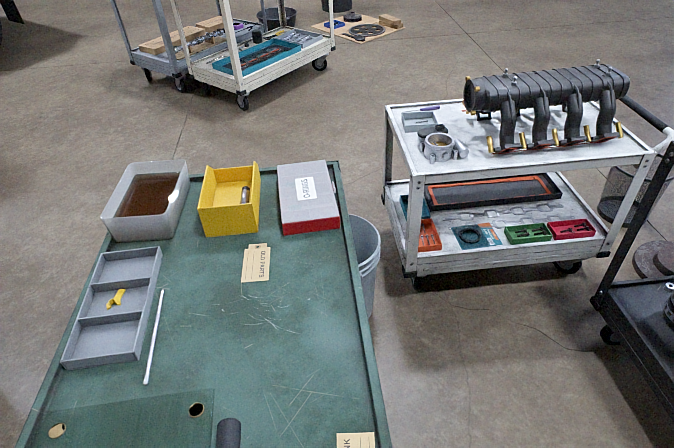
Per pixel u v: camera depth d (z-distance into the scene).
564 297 1.837
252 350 0.715
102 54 4.239
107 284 0.810
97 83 3.722
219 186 1.053
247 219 0.903
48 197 2.529
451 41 4.088
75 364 0.695
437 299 1.859
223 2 2.665
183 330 0.750
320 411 0.634
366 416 0.626
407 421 1.481
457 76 3.509
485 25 4.373
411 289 1.905
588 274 1.924
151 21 4.961
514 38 4.074
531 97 1.455
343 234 0.911
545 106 1.441
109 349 0.725
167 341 0.735
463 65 3.665
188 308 0.785
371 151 2.742
